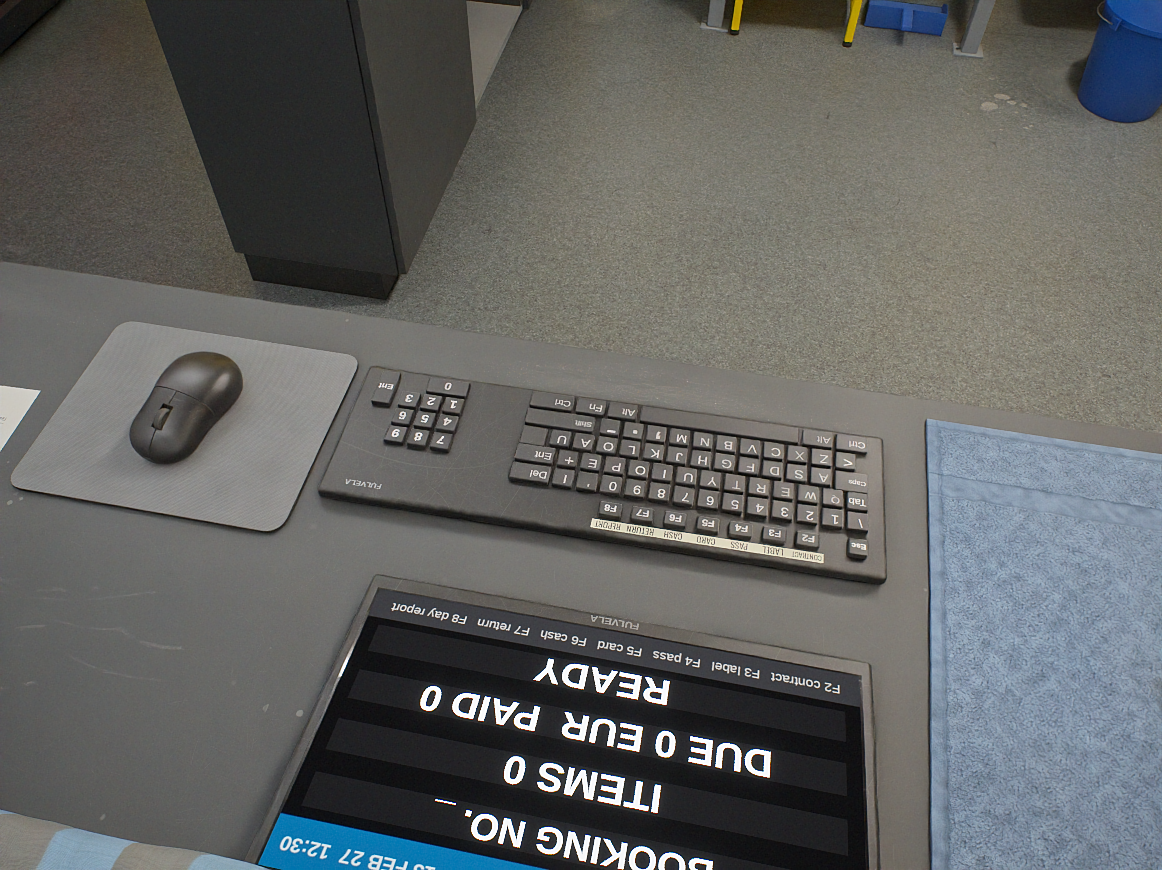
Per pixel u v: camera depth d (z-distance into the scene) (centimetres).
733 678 63.8
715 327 210.1
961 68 277.5
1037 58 281.2
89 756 62.2
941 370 202.6
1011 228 232.3
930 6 299.4
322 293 215.8
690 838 55.6
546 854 54.6
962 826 59.4
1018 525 73.5
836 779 58.7
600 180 242.9
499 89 268.6
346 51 167.4
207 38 170.9
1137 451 78.2
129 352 84.2
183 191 238.4
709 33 288.8
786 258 224.7
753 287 218.4
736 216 234.4
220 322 87.2
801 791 58.0
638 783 57.9
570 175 244.1
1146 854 58.6
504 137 254.2
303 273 213.1
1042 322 212.0
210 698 64.7
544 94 267.3
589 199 238.0
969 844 58.8
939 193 240.7
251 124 183.8
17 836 36.0
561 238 228.6
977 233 231.0
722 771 58.8
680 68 276.4
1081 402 197.3
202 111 183.7
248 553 71.8
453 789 57.2
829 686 63.6
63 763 61.9
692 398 81.9
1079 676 65.8
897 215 235.1
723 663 64.6
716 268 222.3
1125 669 66.2
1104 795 60.7
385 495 73.6
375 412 78.8
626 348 205.9
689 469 74.8
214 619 68.4
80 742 62.7
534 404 78.9
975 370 202.7
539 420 77.8
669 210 235.6
